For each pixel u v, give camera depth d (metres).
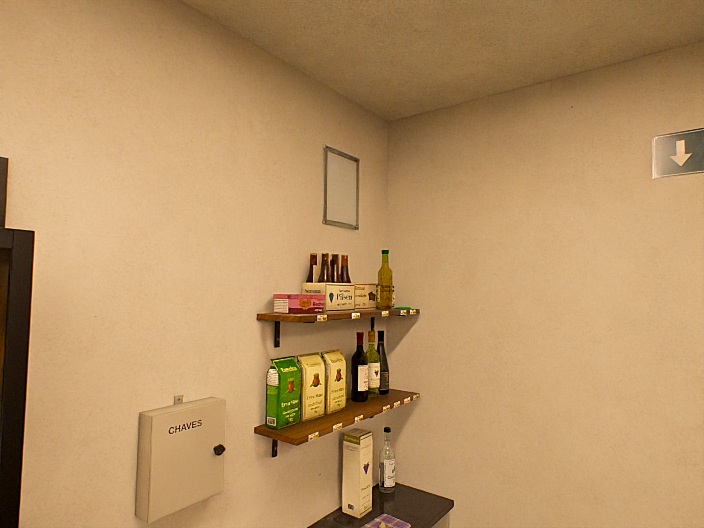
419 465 2.160
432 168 2.197
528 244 1.908
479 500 1.979
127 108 1.254
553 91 1.879
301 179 1.818
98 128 1.191
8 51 1.038
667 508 1.585
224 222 1.509
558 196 1.846
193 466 1.309
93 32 1.188
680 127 1.616
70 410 1.123
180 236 1.376
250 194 1.602
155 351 1.304
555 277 1.838
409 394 2.107
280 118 1.731
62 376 1.110
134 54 1.275
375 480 2.197
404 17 1.466
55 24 1.117
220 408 1.388
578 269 1.788
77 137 1.150
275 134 1.708
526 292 1.903
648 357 1.637
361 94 2.043
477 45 1.627
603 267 1.737
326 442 1.908
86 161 1.165
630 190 1.697
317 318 1.554
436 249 2.163
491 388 1.971
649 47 1.634
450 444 2.072
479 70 1.811
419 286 2.208
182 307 1.376
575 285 1.792
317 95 1.910
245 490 1.556
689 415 1.560
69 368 1.123
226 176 1.520
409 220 2.260
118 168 1.230
